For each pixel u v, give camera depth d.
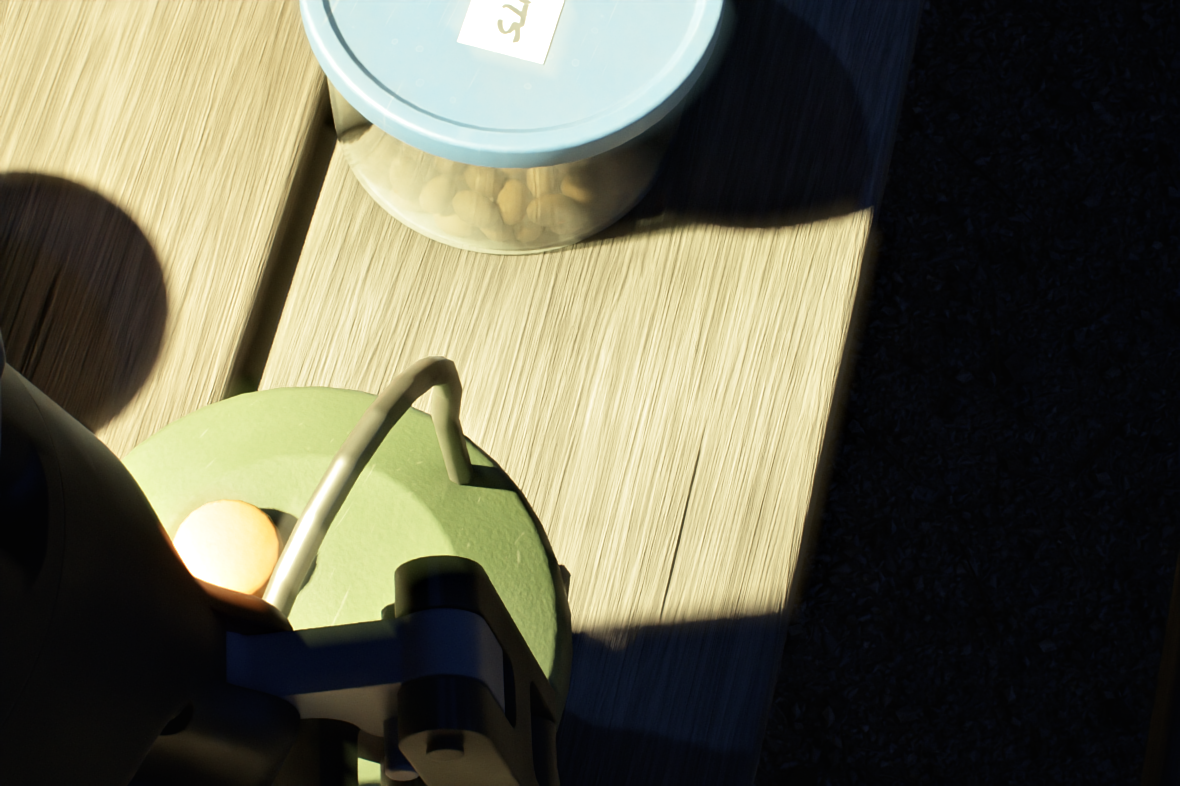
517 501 0.578
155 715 0.367
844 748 1.519
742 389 0.772
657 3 0.743
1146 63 1.708
